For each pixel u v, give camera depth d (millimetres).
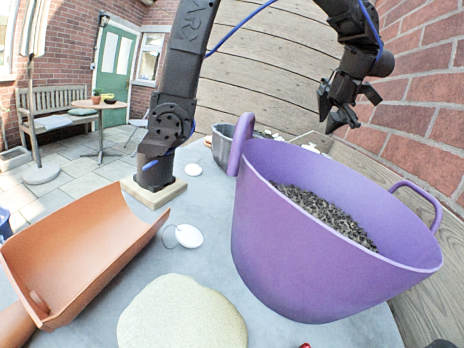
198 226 231
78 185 1293
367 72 228
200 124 727
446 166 157
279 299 128
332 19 198
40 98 1320
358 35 190
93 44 1740
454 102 141
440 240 127
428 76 195
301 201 256
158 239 189
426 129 205
